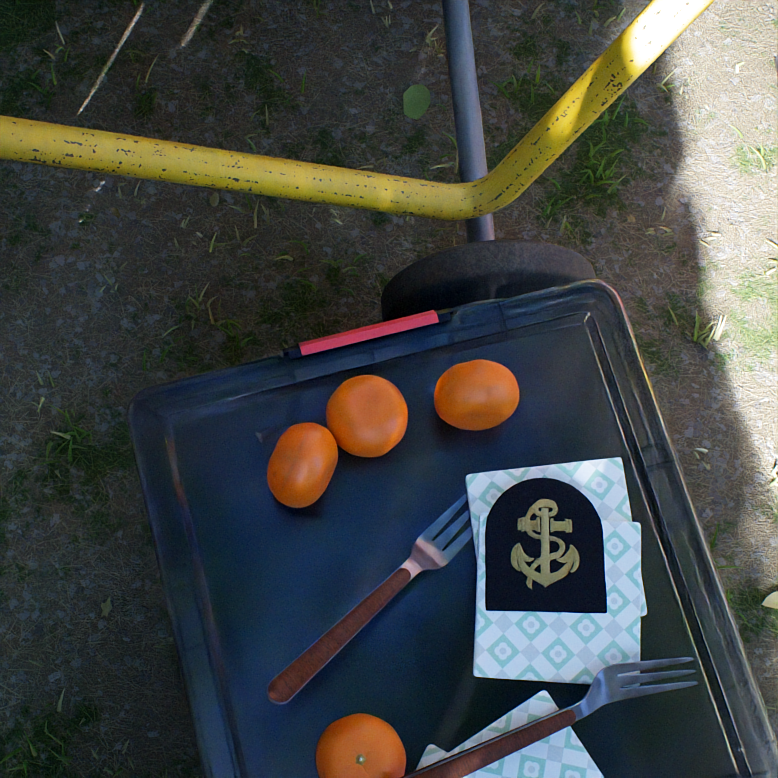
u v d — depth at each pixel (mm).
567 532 741
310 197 940
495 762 701
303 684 670
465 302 954
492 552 739
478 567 739
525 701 716
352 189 946
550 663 726
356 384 760
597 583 734
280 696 659
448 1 1084
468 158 1036
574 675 724
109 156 871
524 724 699
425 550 758
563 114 888
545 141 912
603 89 856
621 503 755
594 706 712
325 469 735
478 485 759
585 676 724
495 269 921
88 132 868
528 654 727
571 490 747
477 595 736
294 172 926
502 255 923
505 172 953
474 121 1046
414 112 1157
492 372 743
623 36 829
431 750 719
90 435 1064
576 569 737
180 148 892
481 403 741
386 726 706
